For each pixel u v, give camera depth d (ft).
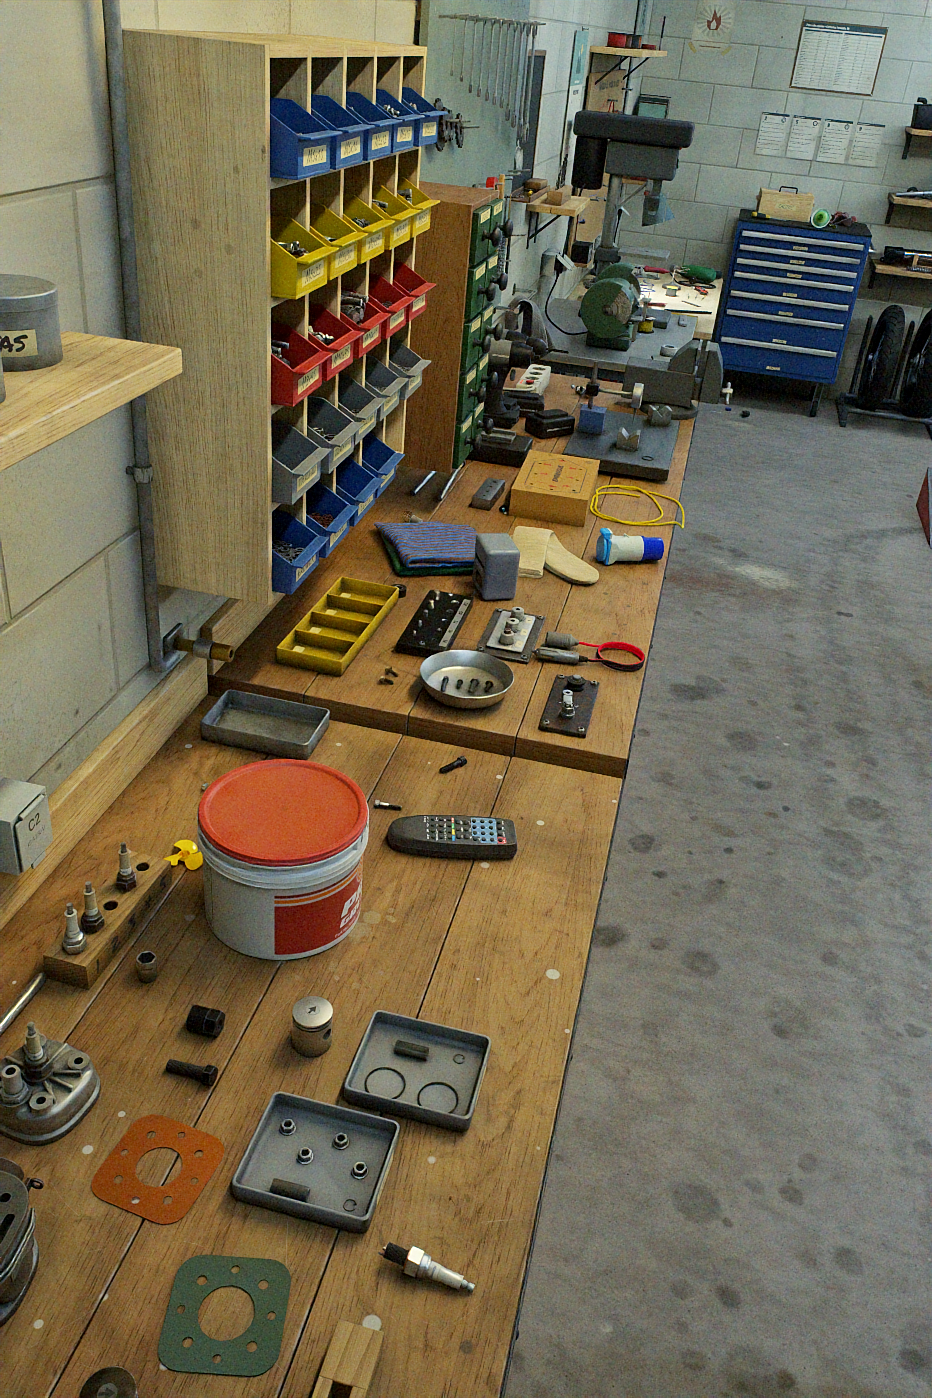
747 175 20.684
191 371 4.231
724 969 8.260
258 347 4.124
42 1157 3.262
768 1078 7.419
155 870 4.201
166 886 4.264
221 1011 3.685
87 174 3.753
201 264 4.020
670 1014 7.832
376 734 5.325
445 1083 3.590
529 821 4.845
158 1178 3.237
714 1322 5.969
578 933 4.269
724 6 19.488
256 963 3.992
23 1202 2.870
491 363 8.767
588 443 8.753
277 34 4.891
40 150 3.479
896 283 20.995
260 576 4.605
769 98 20.008
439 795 4.951
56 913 4.119
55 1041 3.493
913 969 8.434
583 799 5.018
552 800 4.991
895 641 13.204
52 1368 2.769
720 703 11.603
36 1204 3.136
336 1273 3.039
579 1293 6.042
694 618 13.269
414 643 5.868
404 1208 3.222
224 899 3.936
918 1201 6.713
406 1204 3.234
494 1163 3.375
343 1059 3.661
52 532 3.964
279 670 5.628
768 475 17.981
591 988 7.980
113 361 2.931
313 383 4.444
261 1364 2.816
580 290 16.593
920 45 19.122
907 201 19.386
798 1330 5.971
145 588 4.634
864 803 10.265
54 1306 2.899
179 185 3.900
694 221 21.267
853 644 13.041
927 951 8.619
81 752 4.483
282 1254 3.073
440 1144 3.416
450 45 7.372
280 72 4.017
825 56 19.497
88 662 4.398
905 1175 6.862
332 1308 2.956
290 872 3.808
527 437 8.719
